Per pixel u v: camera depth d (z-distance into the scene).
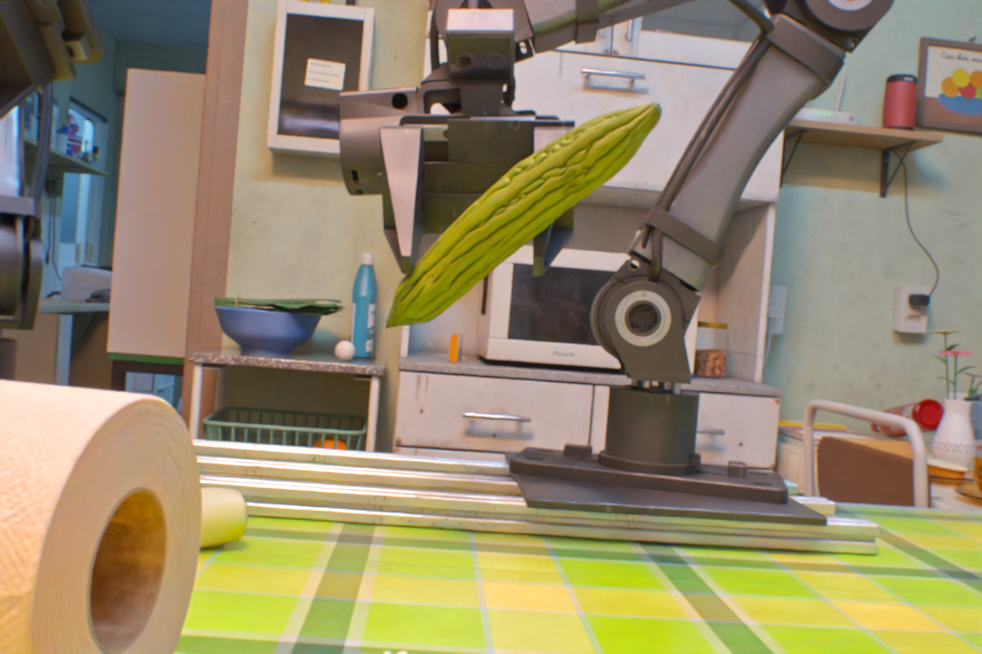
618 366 2.012
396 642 0.395
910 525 0.725
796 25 0.649
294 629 0.401
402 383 1.930
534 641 0.409
